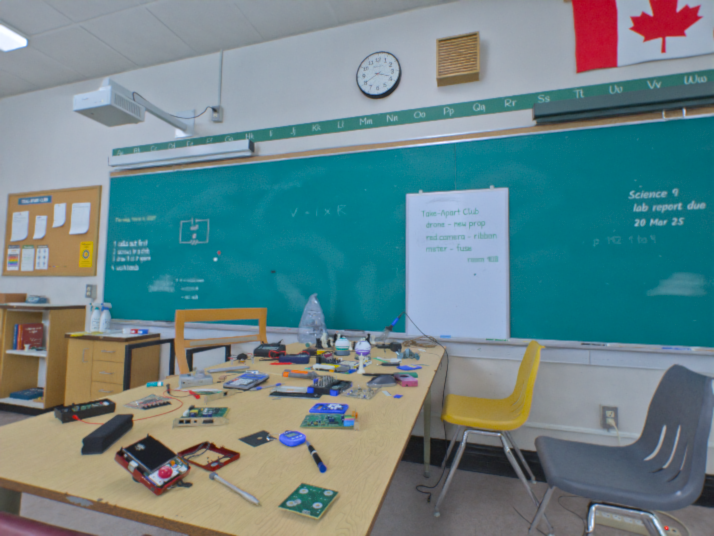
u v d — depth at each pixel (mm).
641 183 1958
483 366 2142
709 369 1819
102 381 2615
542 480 2000
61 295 3197
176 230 2856
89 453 688
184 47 2824
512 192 2146
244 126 2746
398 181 2354
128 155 2928
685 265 1877
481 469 2096
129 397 1055
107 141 3154
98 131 3193
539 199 2101
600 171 2018
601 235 1997
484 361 2143
